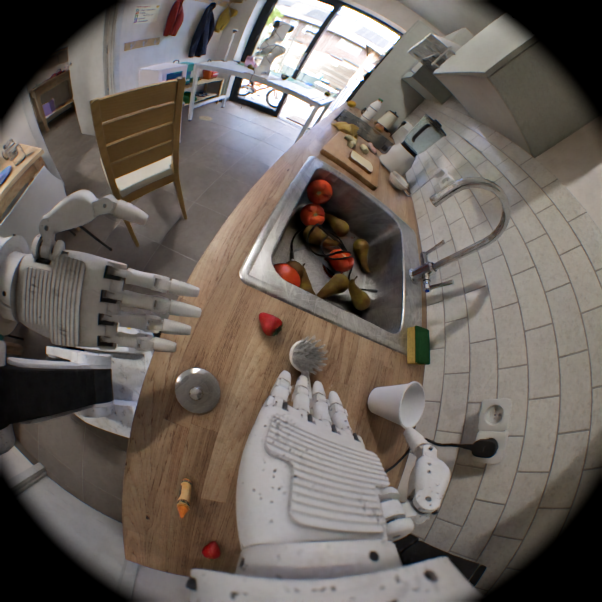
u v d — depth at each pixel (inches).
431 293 21.05
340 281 21.42
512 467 4.43
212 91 62.86
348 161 22.41
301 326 12.81
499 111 7.34
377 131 44.09
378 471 2.66
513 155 10.37
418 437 4.07
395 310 19.36
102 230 32.51
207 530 5.13
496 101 6.20
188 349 9.27
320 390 6.94
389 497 2.09
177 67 20.12
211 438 8.17
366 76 37.40
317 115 114.11
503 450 5.47
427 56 12.83
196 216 47.42
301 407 4.94
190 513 5.37
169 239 42.20
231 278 11.62
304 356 11.26
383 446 12.67
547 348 6.28
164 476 5.90
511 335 9.96
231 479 7.60
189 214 46.56
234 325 10.88
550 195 6.43
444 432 11.83
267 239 13.53
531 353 7.59
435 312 19.45
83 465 12.86
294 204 15.85
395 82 35.82
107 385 13.50
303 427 3.35
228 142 61.70
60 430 12.80
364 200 22.95
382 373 14.78
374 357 14.86
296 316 12.87
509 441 6.03
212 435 8.26
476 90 7.76
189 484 6.06
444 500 7.22
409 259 22.10
